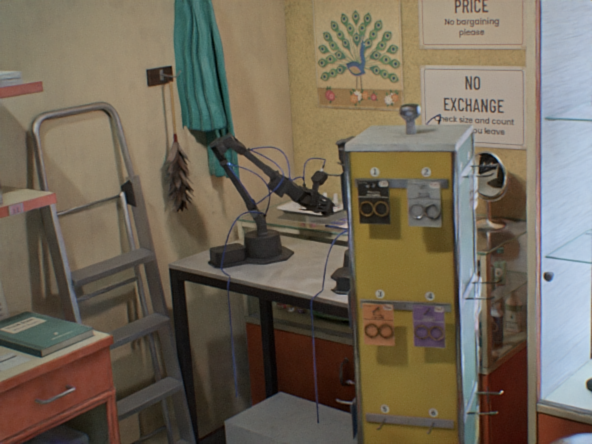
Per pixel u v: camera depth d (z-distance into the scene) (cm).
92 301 353.5
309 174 432.3
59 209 337.7
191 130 383.7
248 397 428.0
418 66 386.9
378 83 399.2
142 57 360.0
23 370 277.0
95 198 349.6
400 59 390.4
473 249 247.0
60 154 335.6
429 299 228.7
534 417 338.1
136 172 363.6
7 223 321.8
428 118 388.8
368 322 231.8
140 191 353.8
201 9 367.4
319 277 329.9
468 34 370.1
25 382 277.3
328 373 391.3
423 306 227.2
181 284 357.6
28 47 321.1
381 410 239.5
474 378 253.0
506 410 361.3
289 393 406.9
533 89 311.1
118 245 360.4
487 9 363.2
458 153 218.4
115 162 355.1
